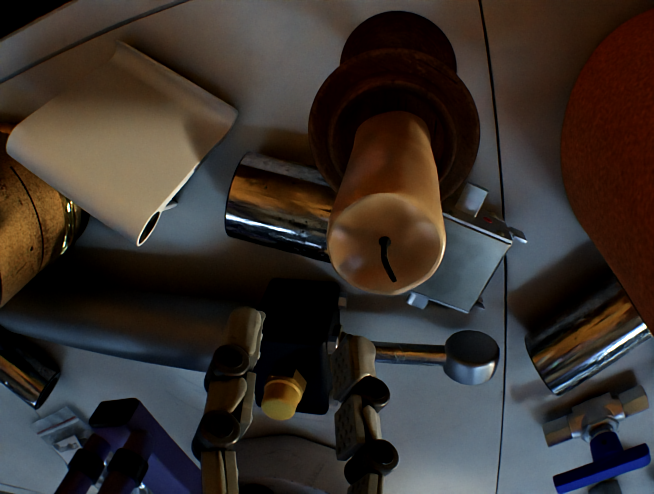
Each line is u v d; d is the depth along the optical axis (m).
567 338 0.239
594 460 0.259
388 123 0.085
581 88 0.201
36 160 0.184
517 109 0.223
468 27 0.209
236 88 0.242
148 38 0.235
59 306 0.281
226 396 0.140
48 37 0.241
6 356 0.347
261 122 0.249
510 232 0.237
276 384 0.236
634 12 0.187
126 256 0.307
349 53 0.220
